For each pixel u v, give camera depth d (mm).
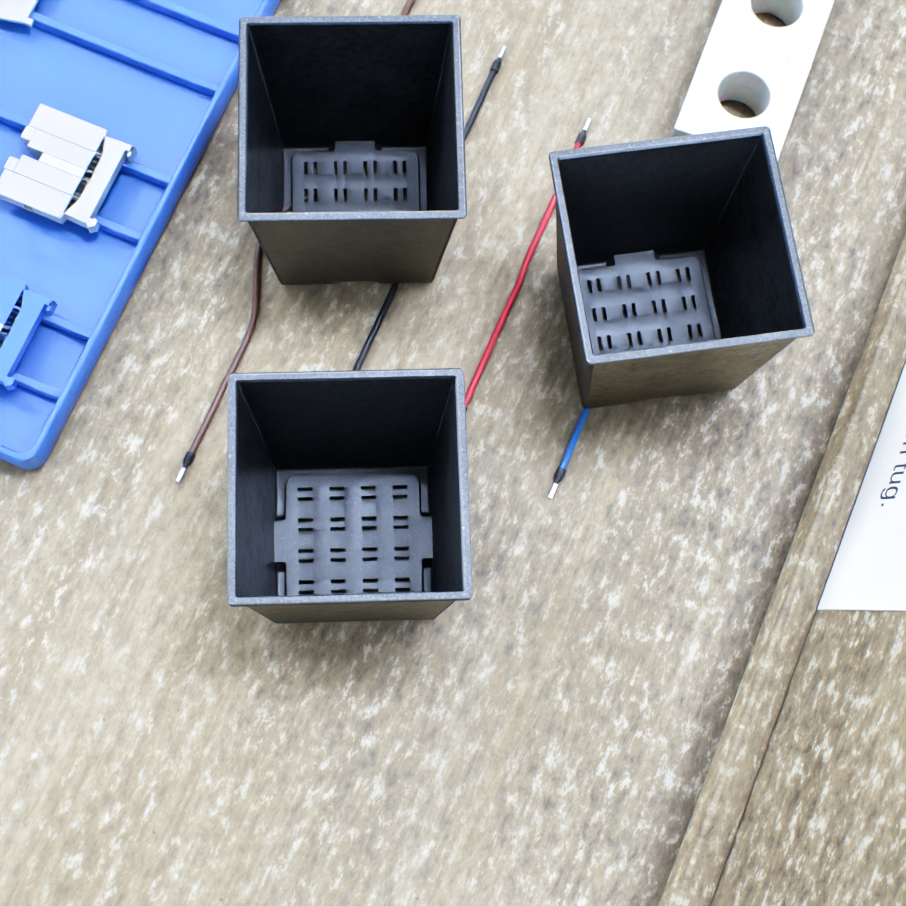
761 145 659
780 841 625
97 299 728
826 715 638
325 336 729
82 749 676
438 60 693
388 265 710
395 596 602
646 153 657
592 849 671
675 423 722
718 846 643
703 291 730
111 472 709
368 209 739
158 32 765
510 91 765
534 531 707
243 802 672
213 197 746
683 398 726
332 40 678
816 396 728
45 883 661
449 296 736
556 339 732
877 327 707
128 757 675
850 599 659
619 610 698
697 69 739
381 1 776
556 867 668
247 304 732
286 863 666
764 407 726
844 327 737
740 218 691
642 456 718
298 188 741
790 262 642
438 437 678
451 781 677
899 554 647
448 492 644
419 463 709
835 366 732
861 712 622
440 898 663
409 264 709
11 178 728
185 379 722
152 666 686
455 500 625
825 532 678
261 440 675
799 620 669
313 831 669
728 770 648
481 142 757
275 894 662
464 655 691
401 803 673
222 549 701
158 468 710
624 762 681
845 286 743
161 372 722
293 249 685
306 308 732
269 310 732
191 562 699
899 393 698
